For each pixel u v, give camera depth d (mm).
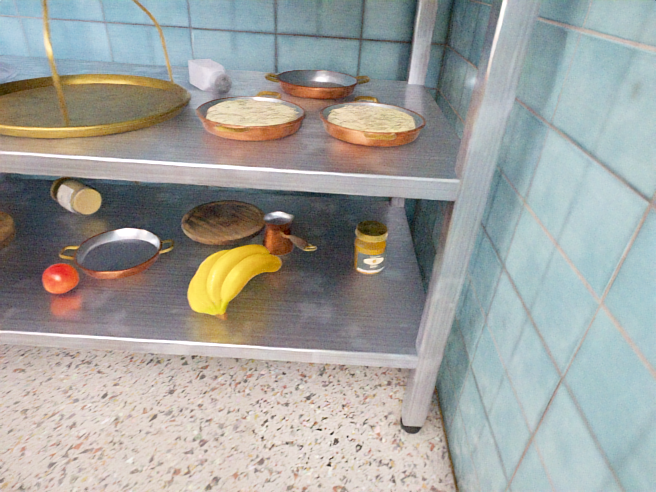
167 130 658
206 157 578
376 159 606
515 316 567
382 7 992
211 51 1051
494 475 602
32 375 901
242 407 865
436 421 863
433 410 885
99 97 773
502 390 593
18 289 821
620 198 376
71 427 809
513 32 462
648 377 332
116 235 972
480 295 699
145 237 978
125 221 1049
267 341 744
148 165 560
